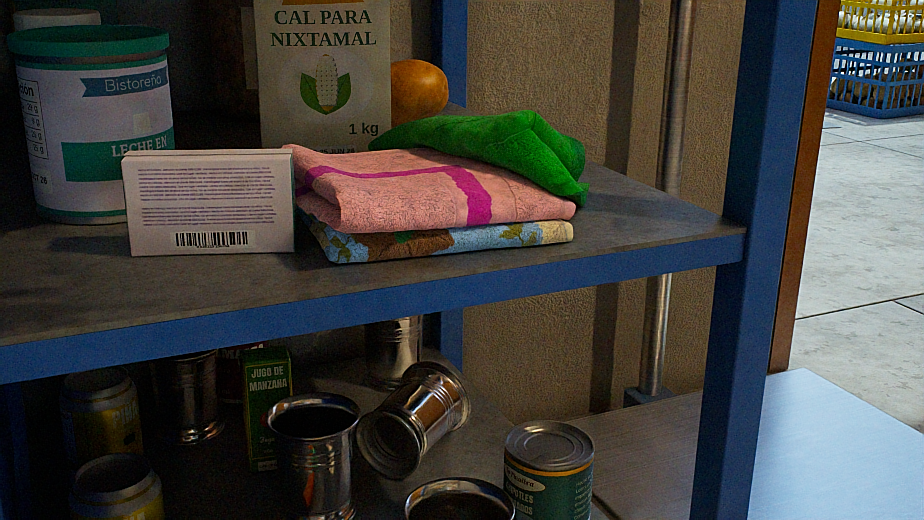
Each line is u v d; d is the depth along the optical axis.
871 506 1.041
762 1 0.613
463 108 1.040
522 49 1.160
